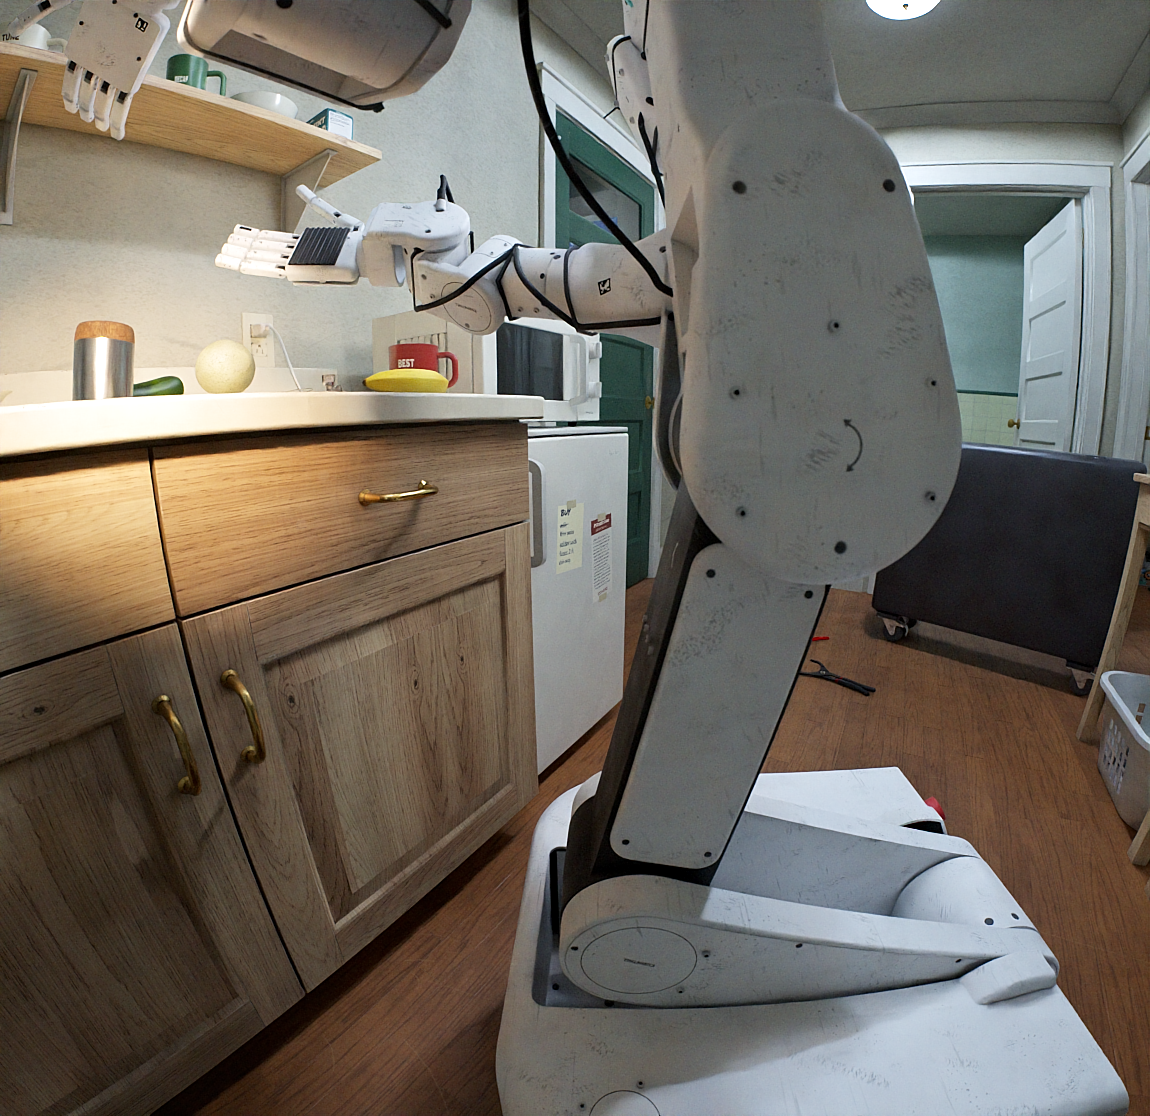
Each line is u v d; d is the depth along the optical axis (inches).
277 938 22.37
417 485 27.64
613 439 51.18
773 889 21.70
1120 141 60.34
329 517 23.36
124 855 16.28
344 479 23.76
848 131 8.68
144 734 17.03
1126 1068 17.75
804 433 10.33
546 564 44.29
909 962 15.05
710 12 9.73
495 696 36.05
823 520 10.77
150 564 16.87
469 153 54.60
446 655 31.32
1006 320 134.50
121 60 12.85
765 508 10.76
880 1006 14.67
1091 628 56.88
